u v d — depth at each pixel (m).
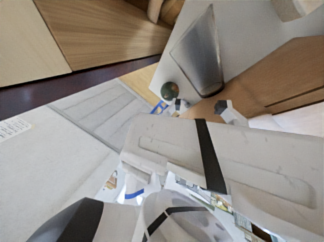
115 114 1.049
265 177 0.055
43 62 0.078
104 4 0.089
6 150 0.560
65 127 0.765
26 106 0.087
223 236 0.051
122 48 0.144
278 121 0.084
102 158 0.788
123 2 0.131
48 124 0.719
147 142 0.095
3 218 0.457
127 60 0.179
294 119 0.076
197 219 0.070
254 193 0.051
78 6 0.074
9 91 0.072
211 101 0.189
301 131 0.080
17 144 0.593
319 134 0.076
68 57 0.091
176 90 0.236
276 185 0.052
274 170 0.054
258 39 0.136
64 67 0.094
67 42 0.083
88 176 0.688
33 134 0.651
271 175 0.055
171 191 0.091
